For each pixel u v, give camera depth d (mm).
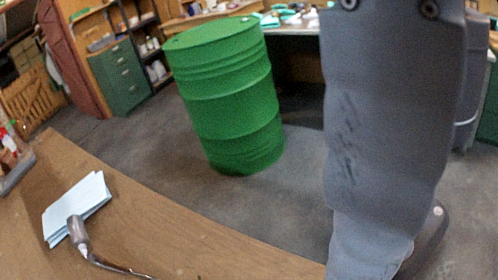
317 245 1181
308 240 1217
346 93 65
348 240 91
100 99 2899
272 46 2206
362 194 75
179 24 2111
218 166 1714
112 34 2556
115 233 370
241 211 1466
